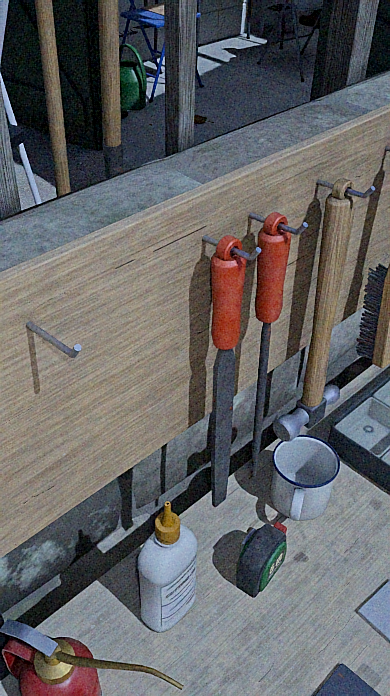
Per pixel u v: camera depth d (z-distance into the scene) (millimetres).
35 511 613
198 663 763
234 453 1149
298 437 922
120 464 675
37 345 512
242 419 1084
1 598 847
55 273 489
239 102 4359
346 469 980
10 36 3663
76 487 641
